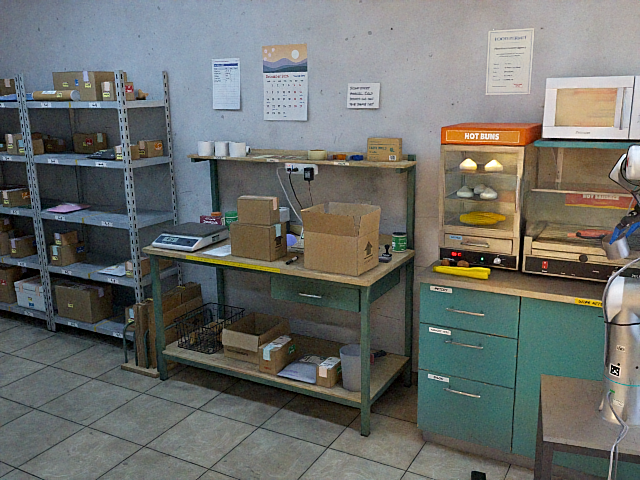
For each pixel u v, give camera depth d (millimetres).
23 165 4857
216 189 3927
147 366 3774
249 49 3629
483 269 2739
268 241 3131
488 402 2740
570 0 2768
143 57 4031
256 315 3758
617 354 1802
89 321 4288
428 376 2857
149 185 4254
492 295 2624
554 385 2061
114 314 4451
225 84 3762
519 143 2616
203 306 4256
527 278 2683
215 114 3851
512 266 2755
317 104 3491
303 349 3625
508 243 2739
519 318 2603
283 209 3658
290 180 3327
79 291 4269
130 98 3844
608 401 1829
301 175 3644
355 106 3369
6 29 4607
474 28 2991
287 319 3633
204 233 3446
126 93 3810
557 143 2593
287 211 3675
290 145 3636
